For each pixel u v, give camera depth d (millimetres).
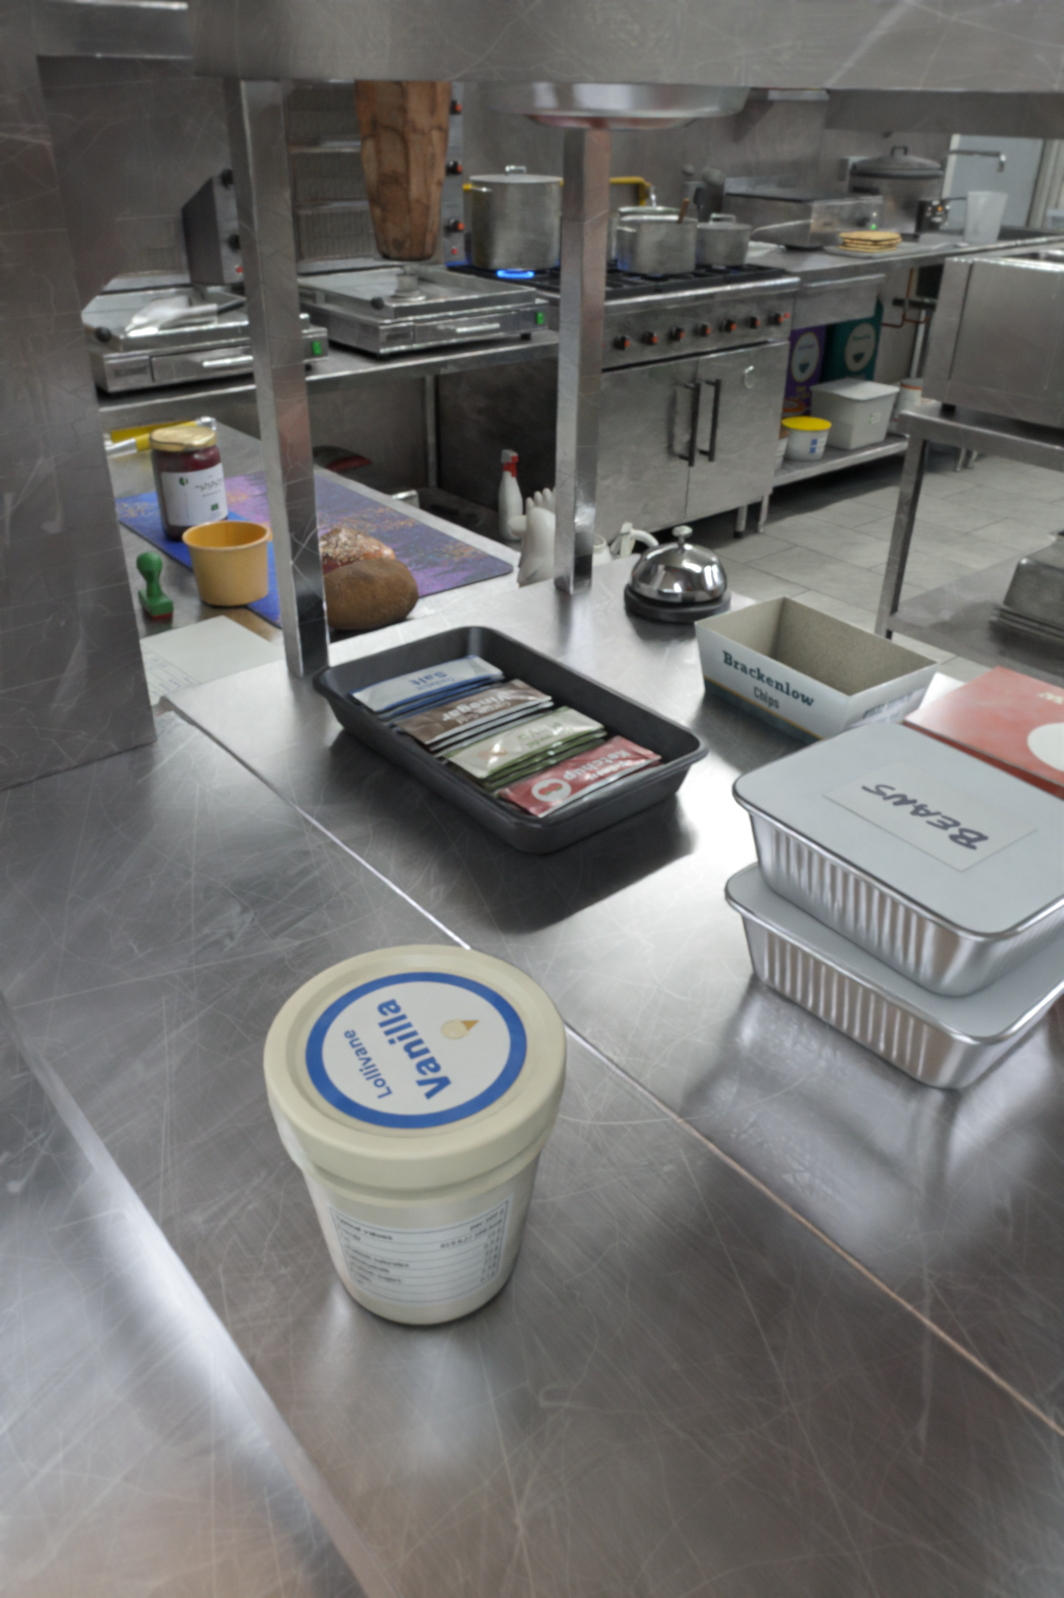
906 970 482
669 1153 470
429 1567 338
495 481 3881
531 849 642
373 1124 349
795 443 4376
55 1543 482
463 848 656
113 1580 471
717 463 3878
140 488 1710
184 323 2618
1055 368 1975
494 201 3482
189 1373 546
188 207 3001
